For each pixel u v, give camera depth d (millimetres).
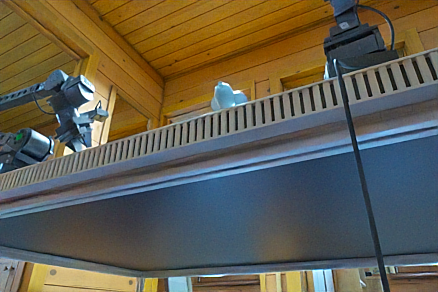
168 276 1796
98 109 959
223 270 1669
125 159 480
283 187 624
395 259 1333
